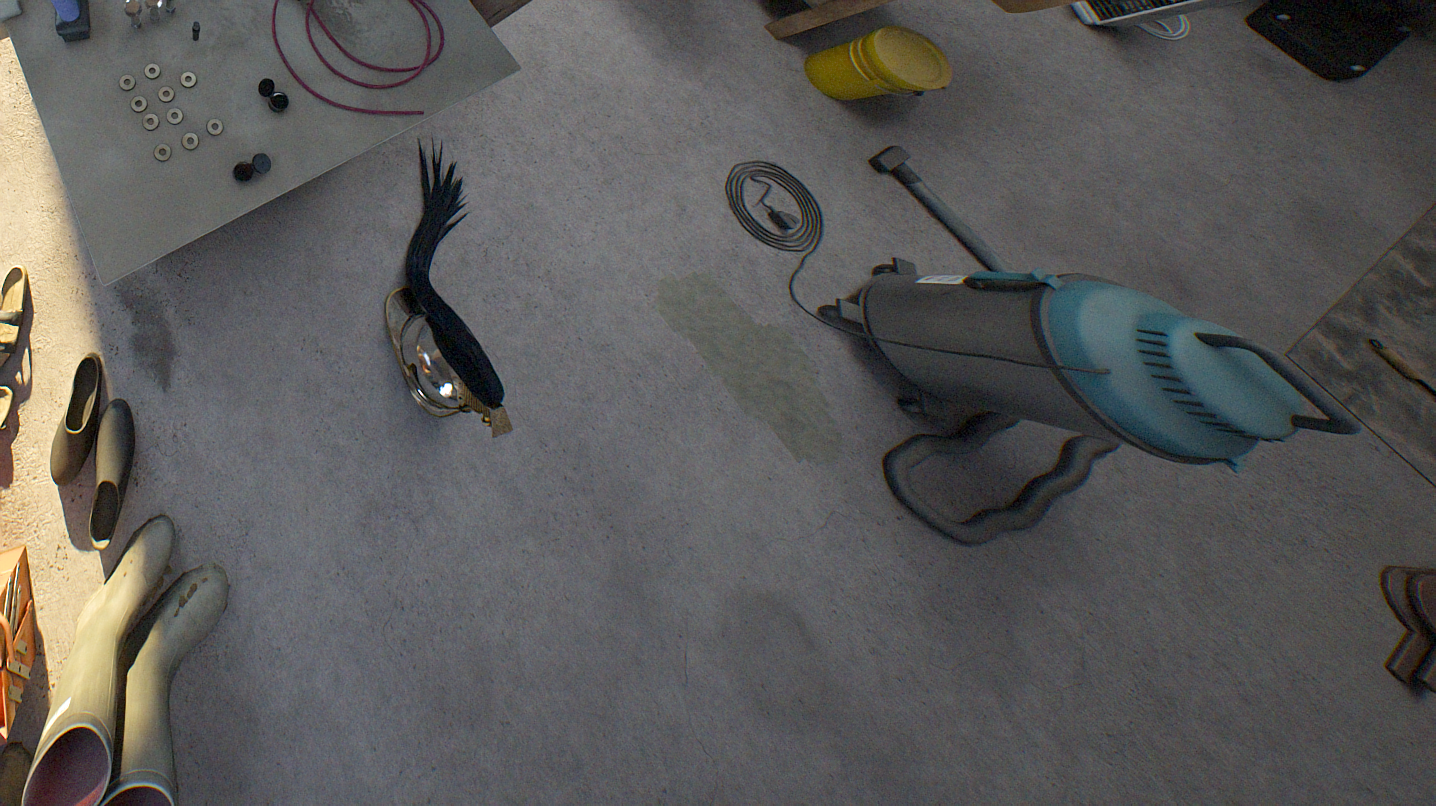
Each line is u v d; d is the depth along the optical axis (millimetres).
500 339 1346
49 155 1521
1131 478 1246
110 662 921
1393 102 1646
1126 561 1183
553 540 1185
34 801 786
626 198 1494
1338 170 1555
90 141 681
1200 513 1220
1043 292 1064
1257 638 1134
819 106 1614
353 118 698
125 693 943
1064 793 1037
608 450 1254
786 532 1196
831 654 1114
